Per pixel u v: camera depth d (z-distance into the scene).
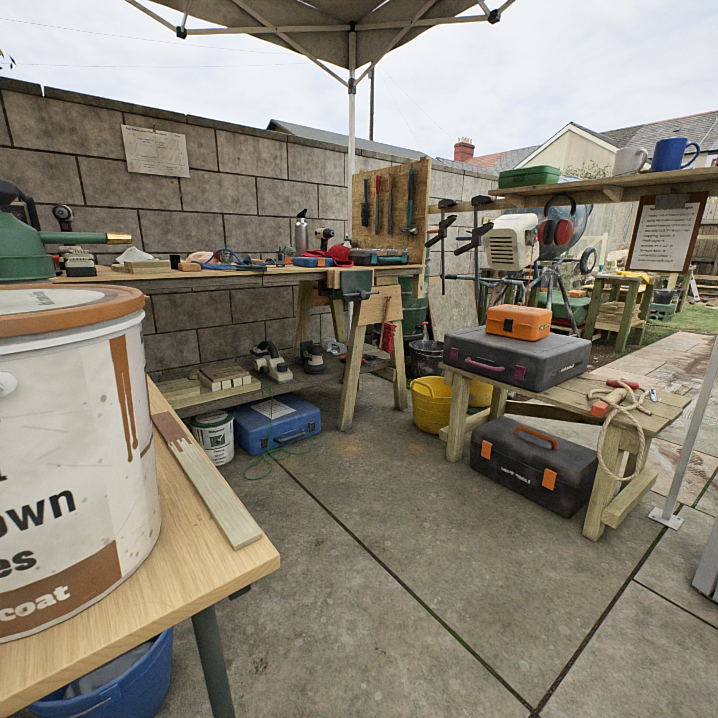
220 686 0.396
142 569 0.305
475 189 3.599
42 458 0.226
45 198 1.763
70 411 0.232
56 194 1.783
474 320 3.856
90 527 0.258
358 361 1.982
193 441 0.500
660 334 4.378
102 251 1.944
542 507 1.468
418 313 2.835
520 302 4.034
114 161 1.884
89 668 0.245
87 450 0.247
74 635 0.254
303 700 0.841
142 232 2.032
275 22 1.984
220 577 0.299
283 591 1.101
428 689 0.865
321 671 0.898
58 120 1.724
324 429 2.055
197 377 1.865
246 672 0.894
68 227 1.430
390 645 0.958
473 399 2.335
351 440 1.945
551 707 0.834
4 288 0.322
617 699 0.850
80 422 0.239
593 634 0.995
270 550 0.326
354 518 1.397
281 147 2.376
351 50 2.243
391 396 2.507
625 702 0.845
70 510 0.246
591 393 1.348
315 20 2.107
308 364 1.968
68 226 1.428
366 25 2.138
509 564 1.205
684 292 5.573
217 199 2.221
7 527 0.225
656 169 1.179
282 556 1.223
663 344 3.923
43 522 0.235
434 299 3.508
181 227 2.141
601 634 0.992
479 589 1.117
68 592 0.258
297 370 2.010
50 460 0.230
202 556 0.318
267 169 2.356
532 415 1.829
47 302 0.254
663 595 1.106
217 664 0.386
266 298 2.563
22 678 0.229
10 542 0.228
